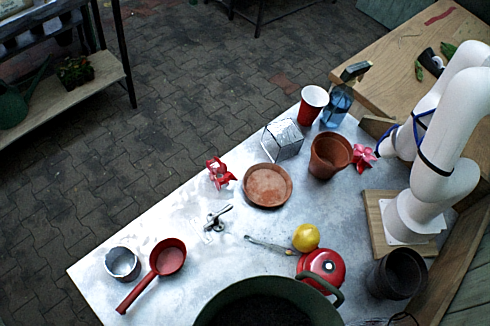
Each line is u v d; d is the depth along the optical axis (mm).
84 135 1851
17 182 1622
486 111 419
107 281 645
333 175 832
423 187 538
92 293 626
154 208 753
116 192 1680
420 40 1261
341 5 3068
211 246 720
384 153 762
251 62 2369
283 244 743
